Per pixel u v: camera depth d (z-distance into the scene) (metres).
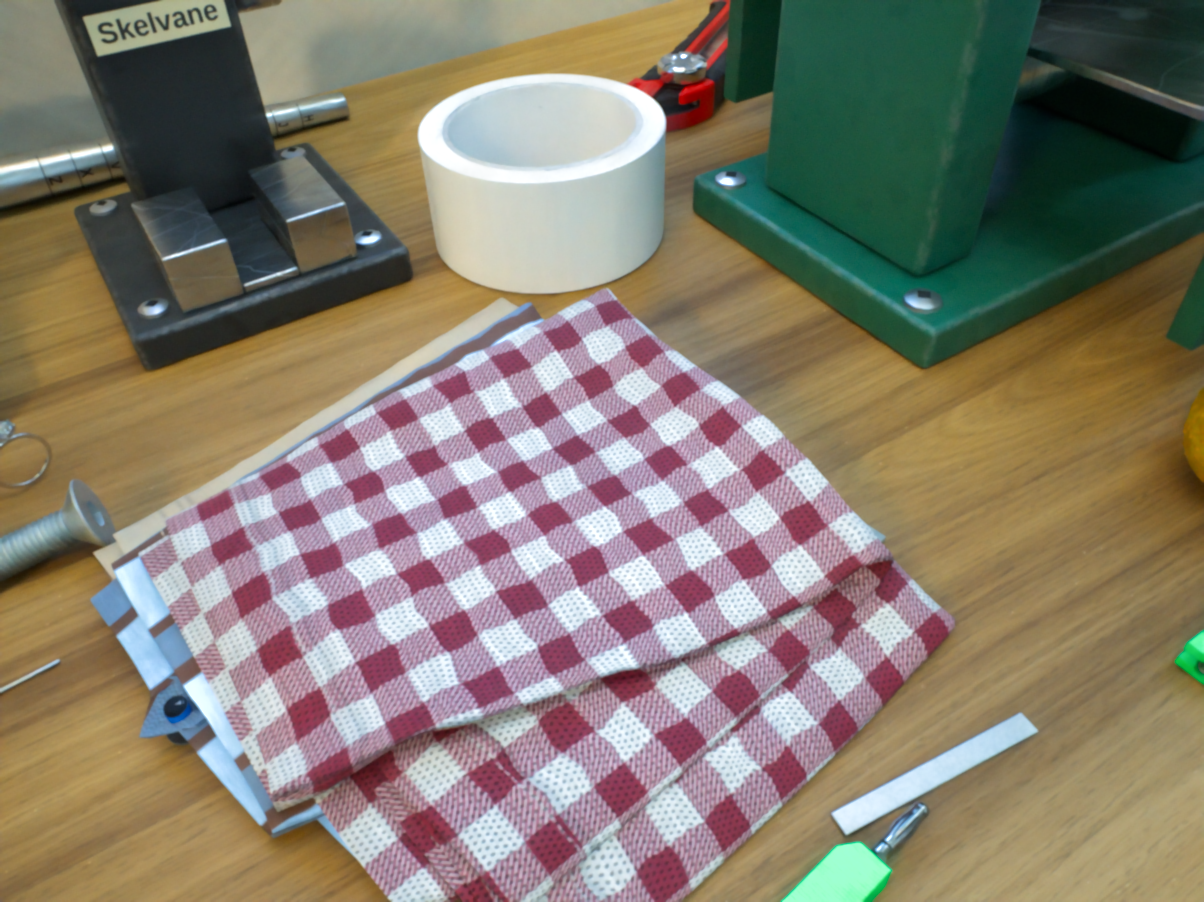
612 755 0.219
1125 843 0.215
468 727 0.220
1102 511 0.288
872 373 0.340
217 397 0.343
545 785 0.212
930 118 0.315
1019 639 0.256
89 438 0.329
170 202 0.368
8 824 0.228
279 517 0.264
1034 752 0.232
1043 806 0.222
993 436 0.314
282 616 0.239
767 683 0.237
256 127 0.398
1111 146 0.419
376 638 0.233
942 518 0.288
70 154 0.447
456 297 0.384
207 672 0.239
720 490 0.266
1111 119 0.422
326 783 0.210
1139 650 0.252
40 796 0.233
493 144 0.422
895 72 0.320
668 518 0.260
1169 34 0.316
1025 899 0.207
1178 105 0.281
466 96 0.407
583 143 0.428
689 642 0.236
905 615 0.251
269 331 0.372
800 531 0.256
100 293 0.396
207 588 0.250
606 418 0.287
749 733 0.230
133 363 0.360
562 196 0.353
